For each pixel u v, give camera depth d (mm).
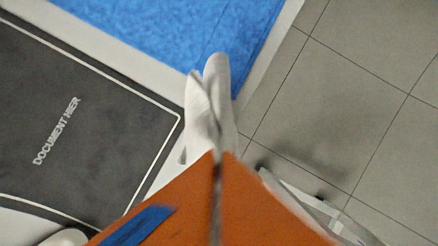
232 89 376
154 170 372
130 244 52
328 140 1175
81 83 360
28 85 355
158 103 370
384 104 1192
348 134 1182
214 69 251
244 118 1140
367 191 1197
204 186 78
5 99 354
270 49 383
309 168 1171
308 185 1173
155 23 364
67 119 360
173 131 372
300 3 385
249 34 376
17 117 355
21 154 357
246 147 1144
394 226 1211
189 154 174
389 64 1189
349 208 1192
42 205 361
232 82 376
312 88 1162
